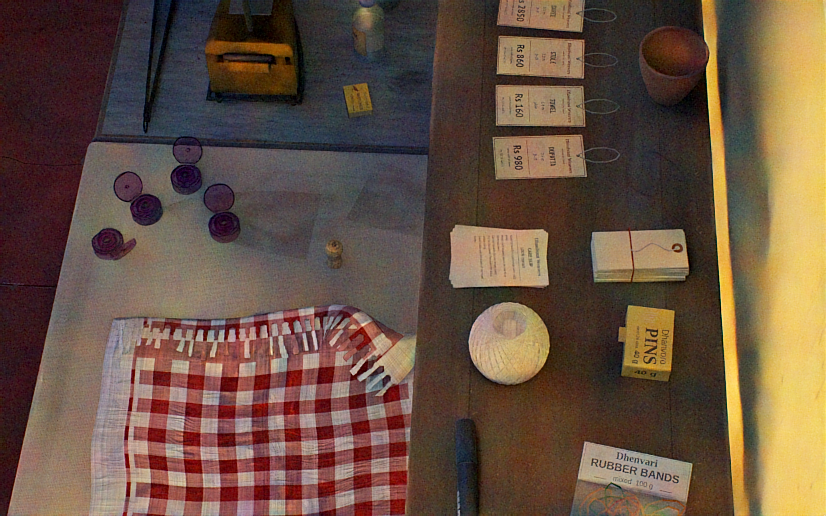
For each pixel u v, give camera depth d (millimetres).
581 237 1417
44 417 2000
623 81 1519
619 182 1451
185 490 1939
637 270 1374
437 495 1276
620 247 1383
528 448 1299
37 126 3266
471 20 1566
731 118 1443
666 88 1461
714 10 1577
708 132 1482
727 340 1412
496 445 1301
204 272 2121
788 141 1177
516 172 1458
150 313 2085
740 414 1329
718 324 1363
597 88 1514
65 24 3425
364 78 2323
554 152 1470
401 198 2185
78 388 2023
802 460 1081
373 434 1976
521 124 1490
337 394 2010
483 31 1558
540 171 1458
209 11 2403
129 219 2172
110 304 2094
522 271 1394
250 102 2300
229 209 2179
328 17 2391
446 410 1320
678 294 1381
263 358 2039
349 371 2027
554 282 1390
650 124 1488
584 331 1361
